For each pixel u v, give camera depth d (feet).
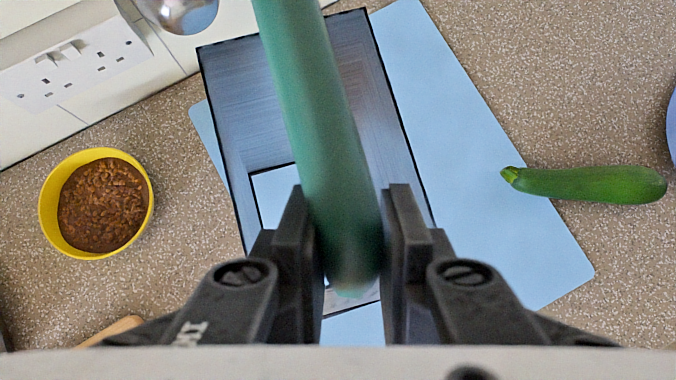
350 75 0.670
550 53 2.251
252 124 0.760
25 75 1.581
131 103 2.232
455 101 2.204
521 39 2.268
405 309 0.279
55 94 1.737
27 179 2.174
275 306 0.258
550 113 2.193
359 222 0.302
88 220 2.008
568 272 2.044
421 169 2.144
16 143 2.069
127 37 1.661
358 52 0.602
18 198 2.157
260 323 0.222
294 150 0.319
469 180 2.130
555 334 0.238
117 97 2.137
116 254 2.100
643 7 2.289
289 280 0.288
